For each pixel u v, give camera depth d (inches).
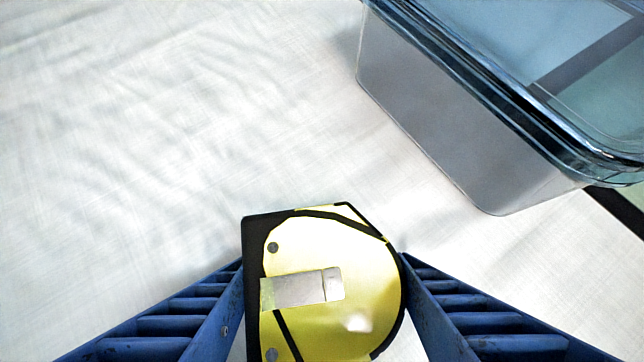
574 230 7.21
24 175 7.79
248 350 4.67
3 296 6.46
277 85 9.27
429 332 4.05
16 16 10.69
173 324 3.73
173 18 10.70
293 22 10.64
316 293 4.86
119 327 3.56
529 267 6.81
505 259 6.89
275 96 9.07
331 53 9.93
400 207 7.45
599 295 6.54
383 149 8.23
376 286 4.92
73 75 9.41
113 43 10.09
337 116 8.74
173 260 6.83
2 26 10.44
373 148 8.24
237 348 6.04
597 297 6.52
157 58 9.78
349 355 4.54
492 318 3.59
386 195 7.60
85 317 6.28
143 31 10.37
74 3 11.05
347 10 10.96
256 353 4.61
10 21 10.57
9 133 8.39
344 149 8.22
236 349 6.03
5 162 7.97
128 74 9.44
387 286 4.91
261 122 8.62
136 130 8.47
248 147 8.23
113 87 9.19
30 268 6.73
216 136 8.39
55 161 7.99
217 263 6.80
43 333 6.14
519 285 6.63
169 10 10.90
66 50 9.92
